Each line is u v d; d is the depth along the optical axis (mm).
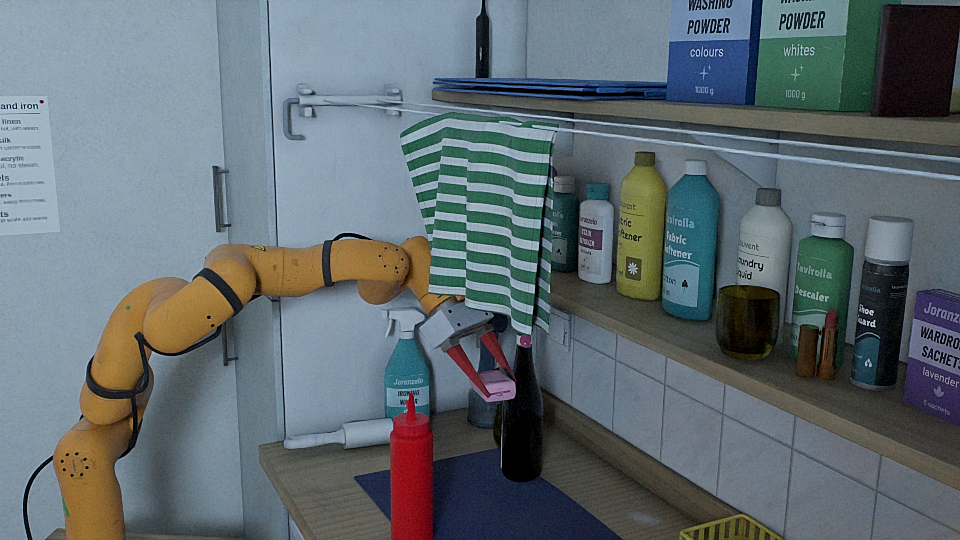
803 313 1104
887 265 990
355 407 1886
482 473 1678
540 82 1388
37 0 1836
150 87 1969
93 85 1916
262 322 1850
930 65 884
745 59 1138
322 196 1759
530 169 997
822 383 1043
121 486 2118
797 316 1115
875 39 985
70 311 1987
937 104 895
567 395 1876
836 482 1242
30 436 2001
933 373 945
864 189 1160
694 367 1150
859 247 1175
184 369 2130
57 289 1965
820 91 1013
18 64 1843
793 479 1315
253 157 1787
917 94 889
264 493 1993
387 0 1739
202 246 2091
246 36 1746
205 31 1998
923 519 1120
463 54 1836
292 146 1711
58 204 1931
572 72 1754
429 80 1813
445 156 1170
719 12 1167
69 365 2009
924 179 1080
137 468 2127
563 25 1768
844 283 1067
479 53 1798
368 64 1747
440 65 1817
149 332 1364
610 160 1665
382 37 1749
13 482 2004
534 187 995
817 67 1015
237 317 2091
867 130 879
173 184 2033
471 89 1624
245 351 2042
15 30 1828
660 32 1501
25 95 1860
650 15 1521
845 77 982
